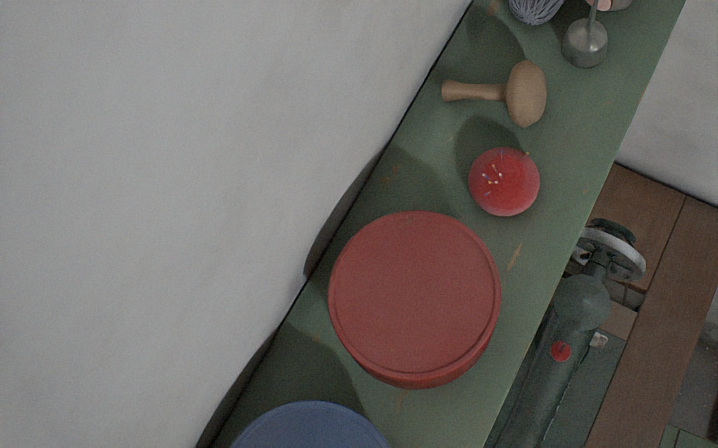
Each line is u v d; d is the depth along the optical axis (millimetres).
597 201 1517
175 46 449
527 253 850
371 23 712
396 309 760
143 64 429
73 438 521
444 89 906
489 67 945
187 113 490
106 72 403
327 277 838
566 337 1165
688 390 2107
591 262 1230
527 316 821
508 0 984
